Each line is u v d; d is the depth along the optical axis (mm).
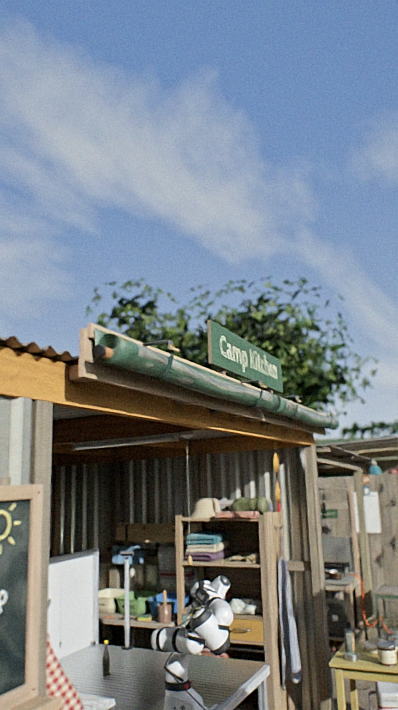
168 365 1874
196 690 3137
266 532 3995
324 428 4090
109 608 4511
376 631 6917
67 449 4588
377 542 7261
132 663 3643
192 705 2765
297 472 4530
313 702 4181
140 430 2862
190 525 4711
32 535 1437
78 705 1556
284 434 3772
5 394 1497
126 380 1833
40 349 1578
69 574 3964
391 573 7127
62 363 1727
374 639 3853
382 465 10179
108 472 5254
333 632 5701
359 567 6128
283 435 3749
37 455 1578
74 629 3942
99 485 5278
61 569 3897
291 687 4096
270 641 3847
